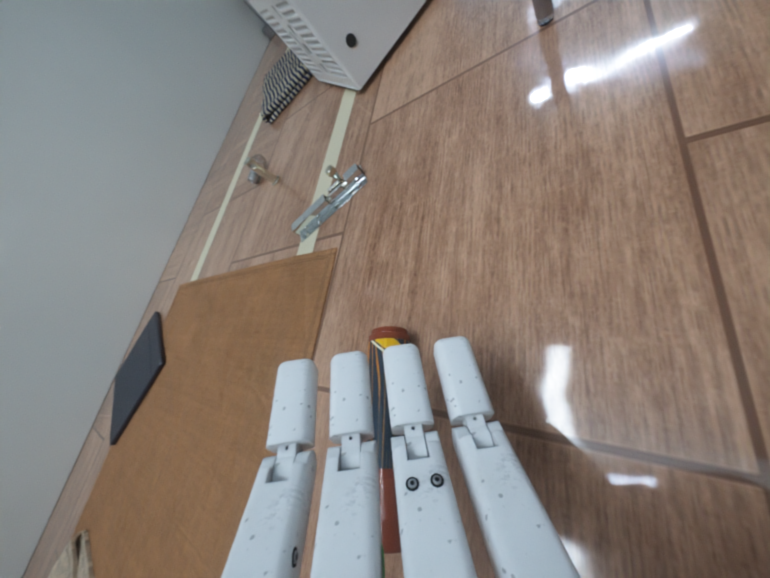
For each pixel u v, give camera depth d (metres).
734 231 0.110
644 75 0.153
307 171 0.360
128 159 0.570
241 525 0.071
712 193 0.118
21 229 0.457
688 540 0.090
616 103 0.156
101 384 0.512
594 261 0.135
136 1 0.603
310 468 0.087
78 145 0.516
